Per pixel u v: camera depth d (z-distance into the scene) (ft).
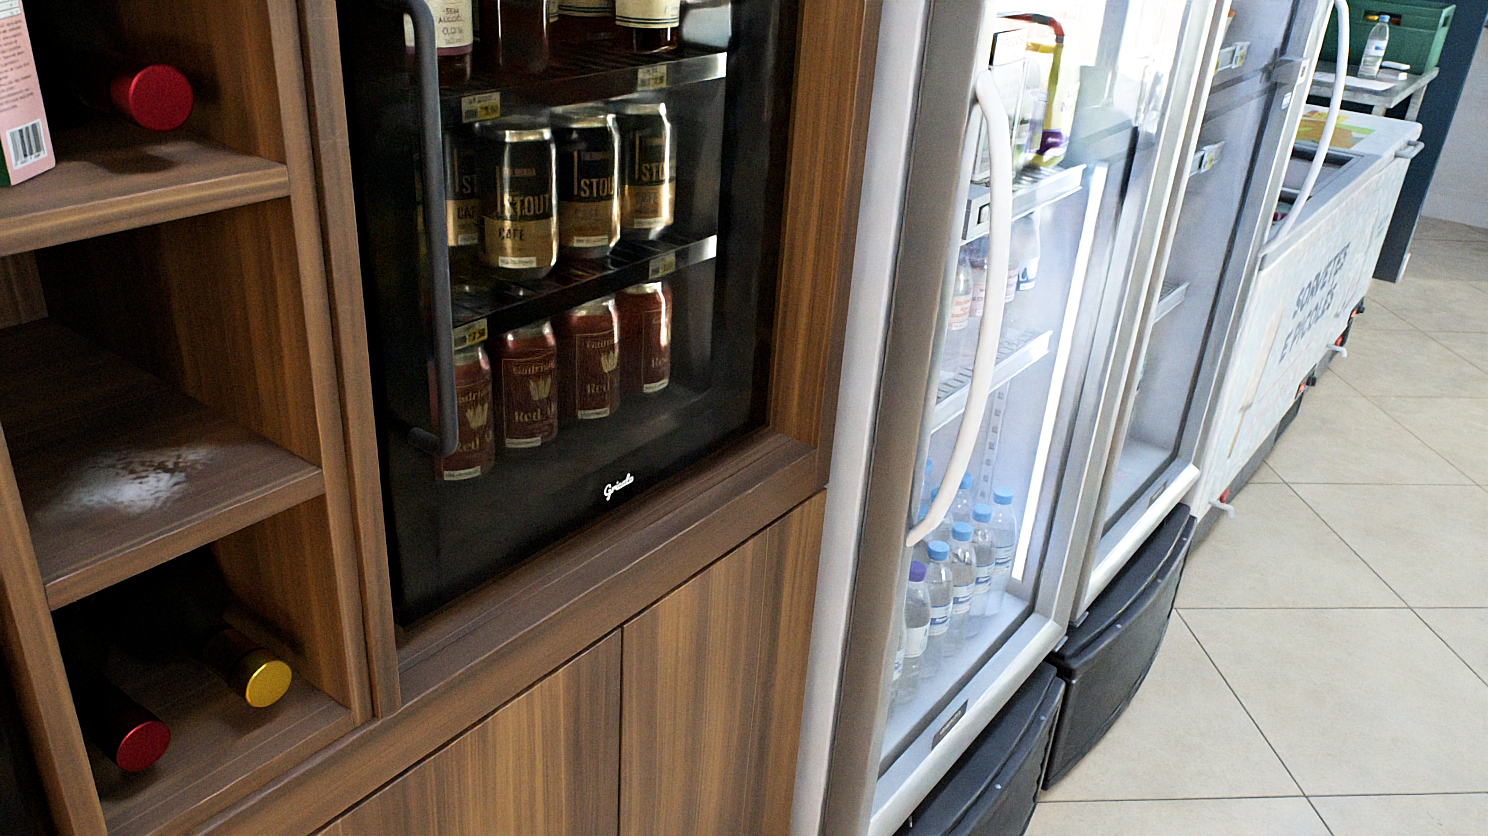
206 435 2.312
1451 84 15.321
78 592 1.899
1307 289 9.419
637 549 3.222
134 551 1.957
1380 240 12.773
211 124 2.053
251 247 2.111
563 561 3.149
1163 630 8.408
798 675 4.297
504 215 3.002
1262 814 7.116
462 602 2.958
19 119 1.754
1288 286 8.662
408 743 2.653
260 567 2.535
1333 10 14.902
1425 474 11.304
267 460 2.240
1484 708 8.165
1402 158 11.342
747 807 4.313
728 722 3.952
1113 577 7.333
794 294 3.673
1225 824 7.023
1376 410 12.578
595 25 3.324
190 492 2.121
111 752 2.173
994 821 5.879
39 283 2.735
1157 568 7.465
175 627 2.473
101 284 2.540
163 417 2.366
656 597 3.315
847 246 3.548
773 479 3.649
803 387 3.779
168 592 2.491
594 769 3.347
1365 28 14.753
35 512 2.031
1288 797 7.272
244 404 2.328
